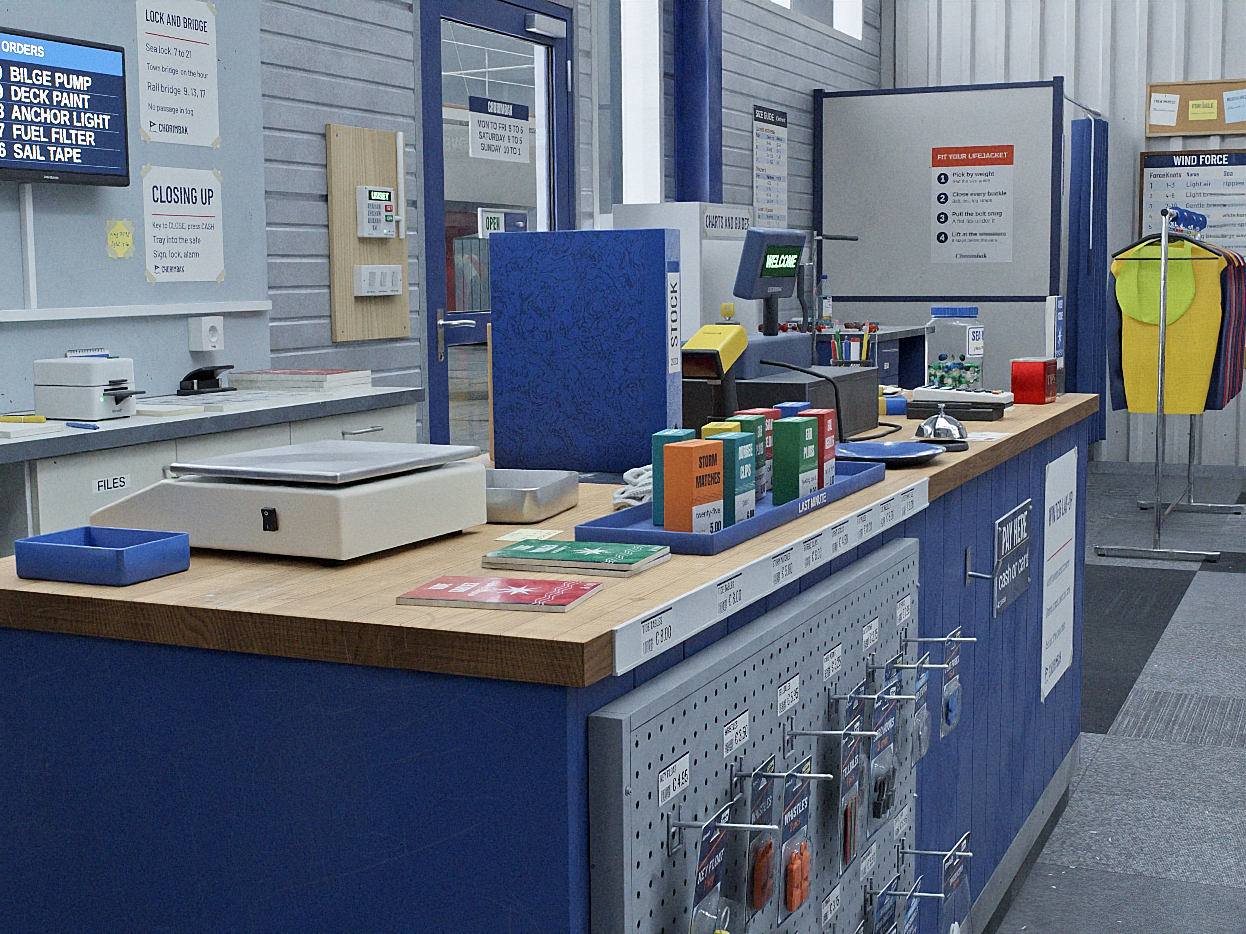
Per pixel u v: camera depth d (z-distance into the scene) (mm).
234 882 1420
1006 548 2790
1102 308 9384
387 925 1359
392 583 1483
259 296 4423
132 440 3278
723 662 1488
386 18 4966
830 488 1950
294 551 1568
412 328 5175
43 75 3550
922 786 2335
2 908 1539
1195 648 5186
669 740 1378
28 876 1520
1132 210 9412
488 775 1302
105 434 3207
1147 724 4333
